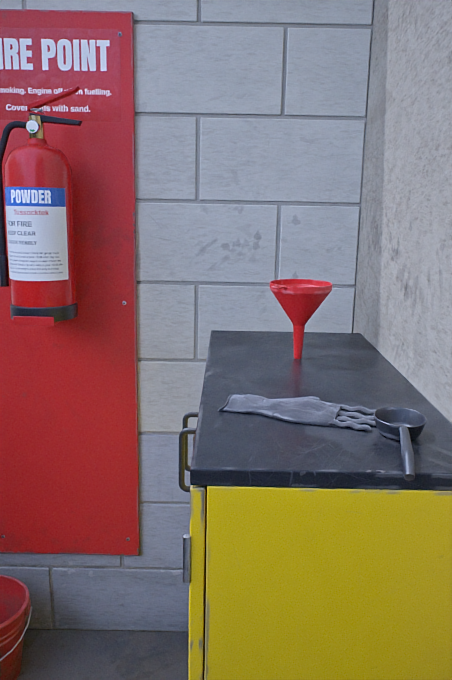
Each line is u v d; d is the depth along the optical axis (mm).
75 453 1592
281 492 694
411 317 1053
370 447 759
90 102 1408
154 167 1453
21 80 1399
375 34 1362
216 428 813
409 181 1081
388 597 722
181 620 1711
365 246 1419
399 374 1094
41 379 1550
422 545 707
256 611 727
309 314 1155
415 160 1049
